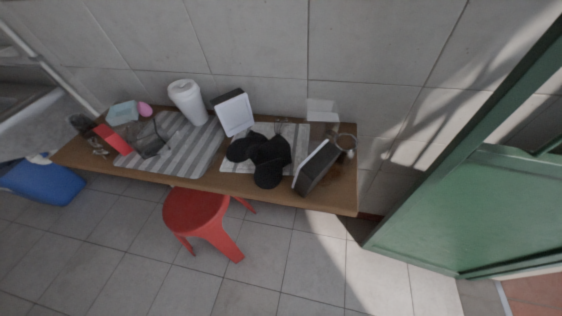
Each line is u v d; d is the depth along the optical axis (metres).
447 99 0.522
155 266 1.130
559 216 0.478
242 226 1.247
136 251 1.189
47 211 1.396
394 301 0.967
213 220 0.832
